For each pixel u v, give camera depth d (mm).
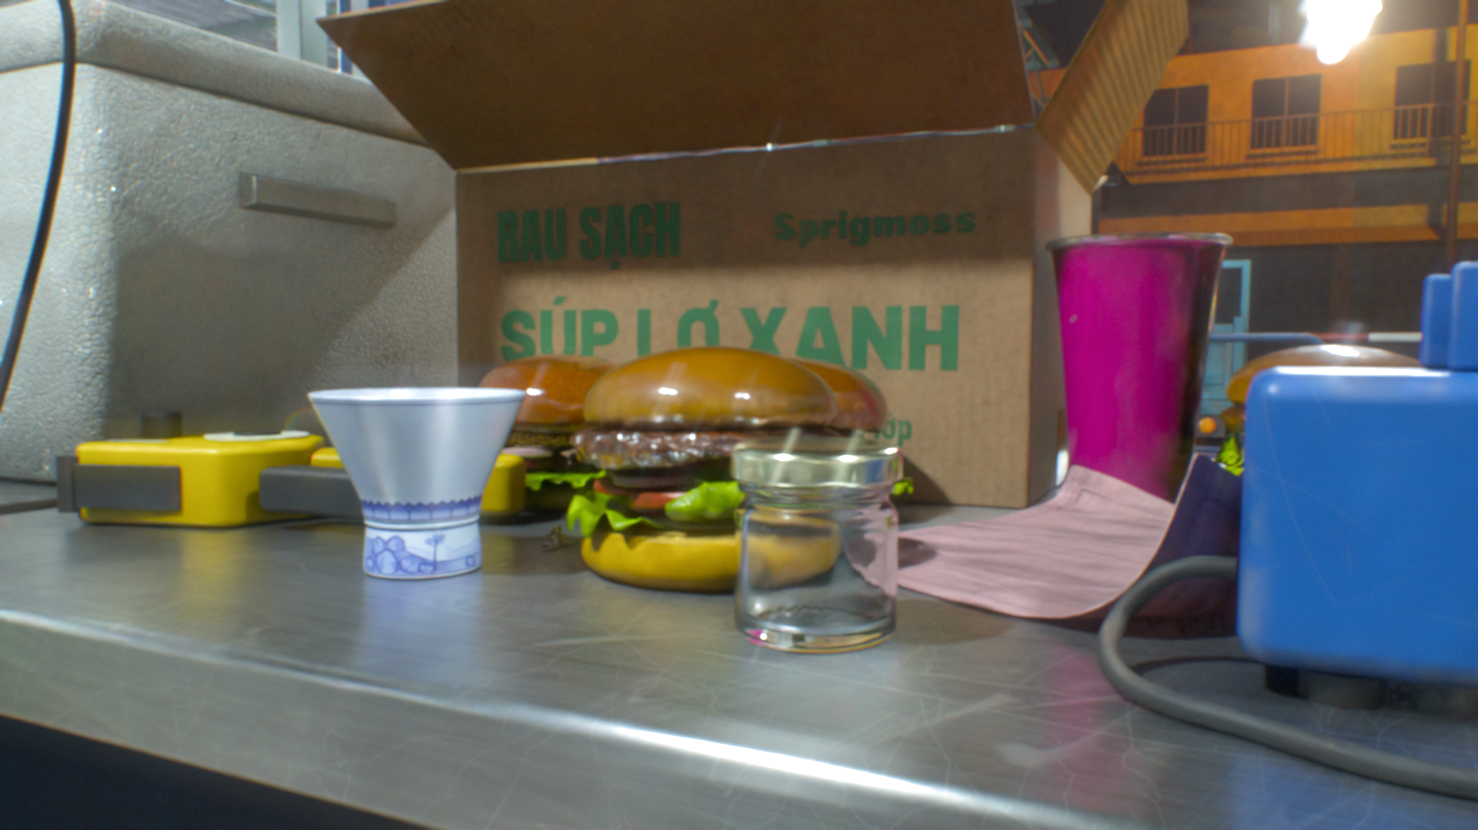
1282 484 262
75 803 647
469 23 589
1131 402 552
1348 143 19134
